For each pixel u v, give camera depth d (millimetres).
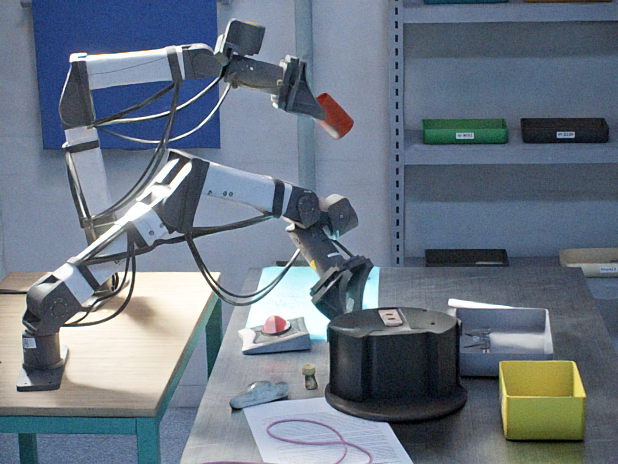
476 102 4566
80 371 2509
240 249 4732
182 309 2829
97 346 2632
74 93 2776
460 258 4602
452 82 4555
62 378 2478
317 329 2754
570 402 2217
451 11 4177
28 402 2375
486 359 2489
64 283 2470
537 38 4506
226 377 2529
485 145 4328
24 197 4732
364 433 2277
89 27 4490
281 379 2514
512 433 2235
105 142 4573
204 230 2560
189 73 2804
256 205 2634
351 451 2211
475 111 4573
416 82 4562
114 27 4487
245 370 2561
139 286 2982
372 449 2217
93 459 4471
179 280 3016
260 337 2666
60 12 4486
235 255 4738
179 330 2708
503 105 4563
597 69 4518
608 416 2324
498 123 4490
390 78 4233
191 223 2539
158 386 2432
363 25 4528
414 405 2364
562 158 4263
